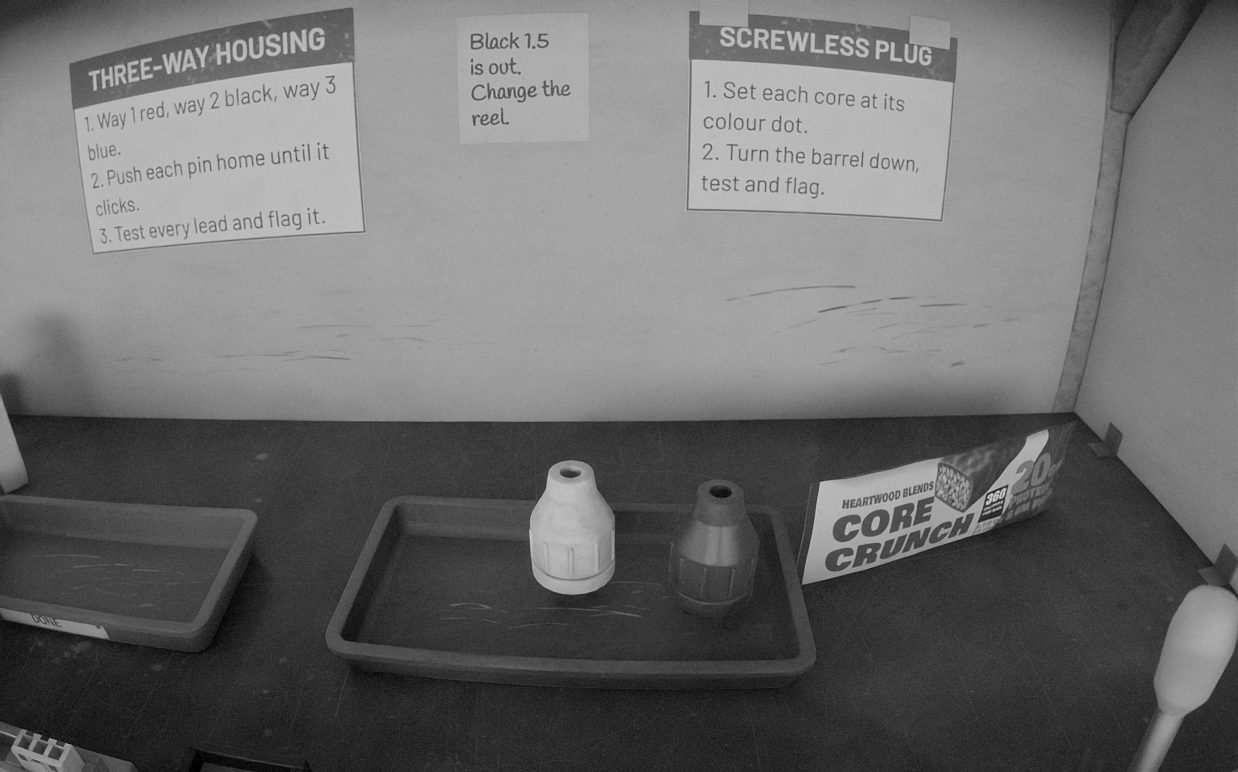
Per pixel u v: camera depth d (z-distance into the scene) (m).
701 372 0.499
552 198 0.449
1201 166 0.344
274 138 0.426
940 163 0.437
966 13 0.395
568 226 0.456
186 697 0.281
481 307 0.478
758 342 0.490
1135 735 0.246
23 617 0.295
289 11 0.393
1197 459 0.362
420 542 0.389
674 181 0.445
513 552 0.384
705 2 0.397
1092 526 0.387
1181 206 0.370
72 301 0.468
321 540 0.391
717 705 0.295
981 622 0.327
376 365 0.494
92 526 0.372
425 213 0.451
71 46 0.387
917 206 0.450
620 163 0.440
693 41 0.408
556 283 0.472
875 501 0.341
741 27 0.404
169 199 0.439
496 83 0.418
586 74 0.416
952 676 0.298
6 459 0.400
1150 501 0.403
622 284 0.473
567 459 0.470
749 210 0.452
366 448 0.479
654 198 0.450
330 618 0.337
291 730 0.274
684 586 0.316
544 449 0.480
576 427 0.505
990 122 0.425
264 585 0.355
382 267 0.465
